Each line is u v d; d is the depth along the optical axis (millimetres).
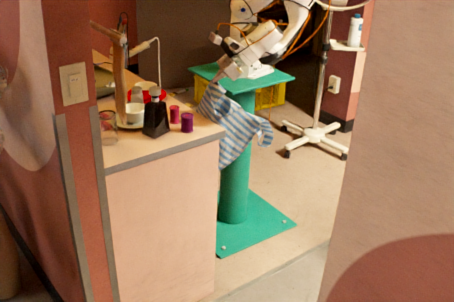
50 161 1476
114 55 1530
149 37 3935
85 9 1218
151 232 1814
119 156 1620
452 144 421
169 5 3842
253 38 1743
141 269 1870
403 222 490
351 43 3034
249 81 2189
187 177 1800
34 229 2022
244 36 1712
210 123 1845
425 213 465
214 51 4142
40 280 2242
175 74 4158
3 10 1432
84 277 1616
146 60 4028
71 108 1320
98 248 1599
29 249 2285
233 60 1767
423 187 459
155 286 1964
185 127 1762
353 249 560
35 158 1621
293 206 2828
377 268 538
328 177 3103
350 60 3378
